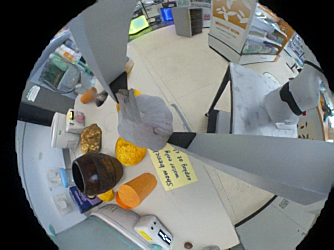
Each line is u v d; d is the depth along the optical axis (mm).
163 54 1239
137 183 124
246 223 721
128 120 59
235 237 135
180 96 1125
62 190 135
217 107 1050
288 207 356
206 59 1116
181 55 1184
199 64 1125
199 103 1084
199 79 1107
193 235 157
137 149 162
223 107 1039
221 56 1084
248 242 386
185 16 615
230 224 146
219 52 1043
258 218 650
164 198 176
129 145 158
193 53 1158
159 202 177
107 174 131
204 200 164
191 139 55
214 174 1002
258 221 601
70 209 119
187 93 1115
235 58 857
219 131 723
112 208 158
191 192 169
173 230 166
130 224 133
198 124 1069
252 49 594
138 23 1172
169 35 1301
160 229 145
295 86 78
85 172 92
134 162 166
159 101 76
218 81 1067
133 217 158
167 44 1262
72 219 97
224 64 1069
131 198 106
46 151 112
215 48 1017
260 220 590
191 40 1197
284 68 799
